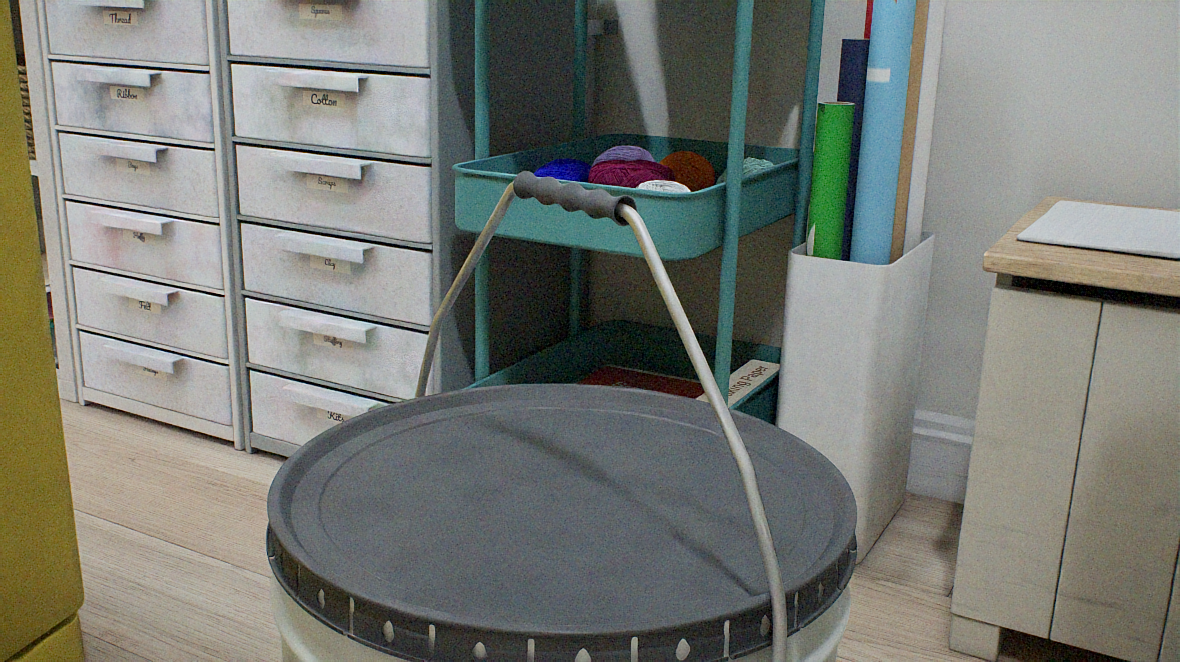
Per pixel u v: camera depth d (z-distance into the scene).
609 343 1.764
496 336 1.582
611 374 1.705
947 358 1.568
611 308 1.813
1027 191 1.467
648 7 1.663
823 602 0.567
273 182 1.544
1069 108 1.420
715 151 1.618
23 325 0.996
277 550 0.587
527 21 1.524
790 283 1.359
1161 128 1.376
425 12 1.362
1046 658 1.221
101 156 1.701
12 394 0.991
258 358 1.638
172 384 1.743
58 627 1.082
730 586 0.554
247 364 1.652
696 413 0.772
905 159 1.364
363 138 1.450
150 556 1.387
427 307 1.464
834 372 1.355
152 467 1.639
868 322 1.321
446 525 0.609
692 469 0.689
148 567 1.361
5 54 0.951
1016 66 1.439
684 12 1.638
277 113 1.511
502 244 1.558
